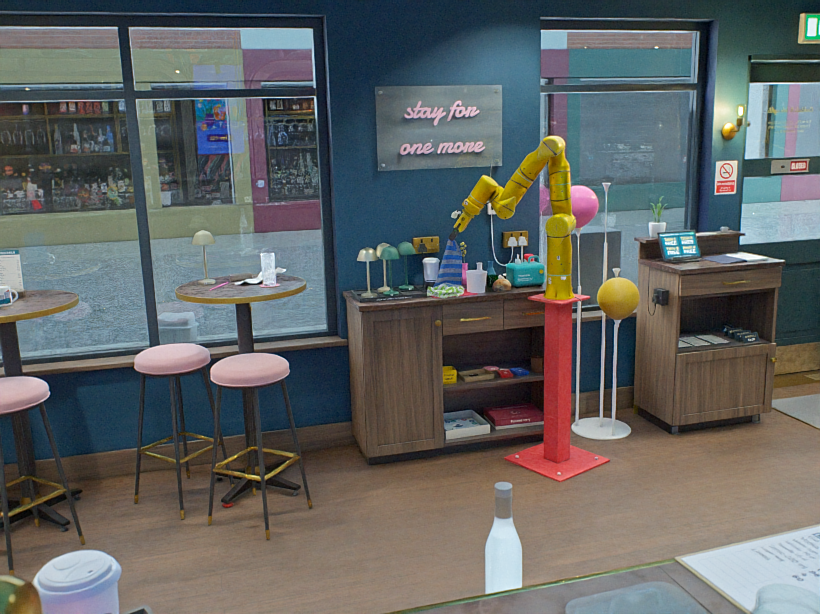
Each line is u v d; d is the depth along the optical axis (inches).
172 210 165.00
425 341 163.88
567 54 181.75
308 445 177.24
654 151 192.75
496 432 175.46
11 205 156.54
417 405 166.26
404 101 168.45
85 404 162.95
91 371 161.97
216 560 132.38
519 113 175.97
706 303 192.75
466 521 143.17
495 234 180.16
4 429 159.61
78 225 160.62
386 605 118.35
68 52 153.92
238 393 171.25
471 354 183.15
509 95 174.52
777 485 153.82
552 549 132.77
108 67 156.36
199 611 118.21
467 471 164.23
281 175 169.64
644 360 187.20
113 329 166.52
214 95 161.75
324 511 148.55
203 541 138.76
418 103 167.82
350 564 129.95
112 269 164.09
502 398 187.63
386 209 172.07
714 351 176.74
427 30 166.79
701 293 172.75
